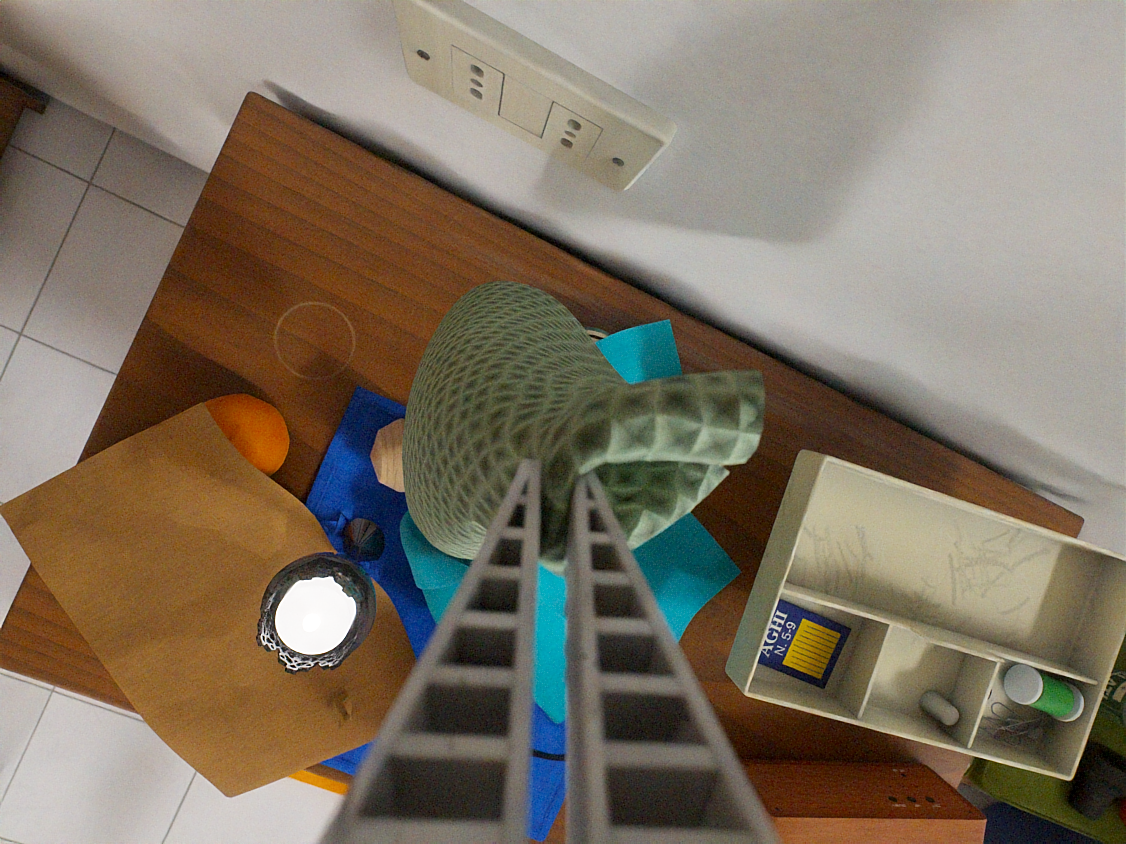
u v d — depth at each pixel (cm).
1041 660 49.0
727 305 48.1
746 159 26.0
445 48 26.4
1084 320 26.2
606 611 10.6
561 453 12.6
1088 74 15.0
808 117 21.4
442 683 8.4
